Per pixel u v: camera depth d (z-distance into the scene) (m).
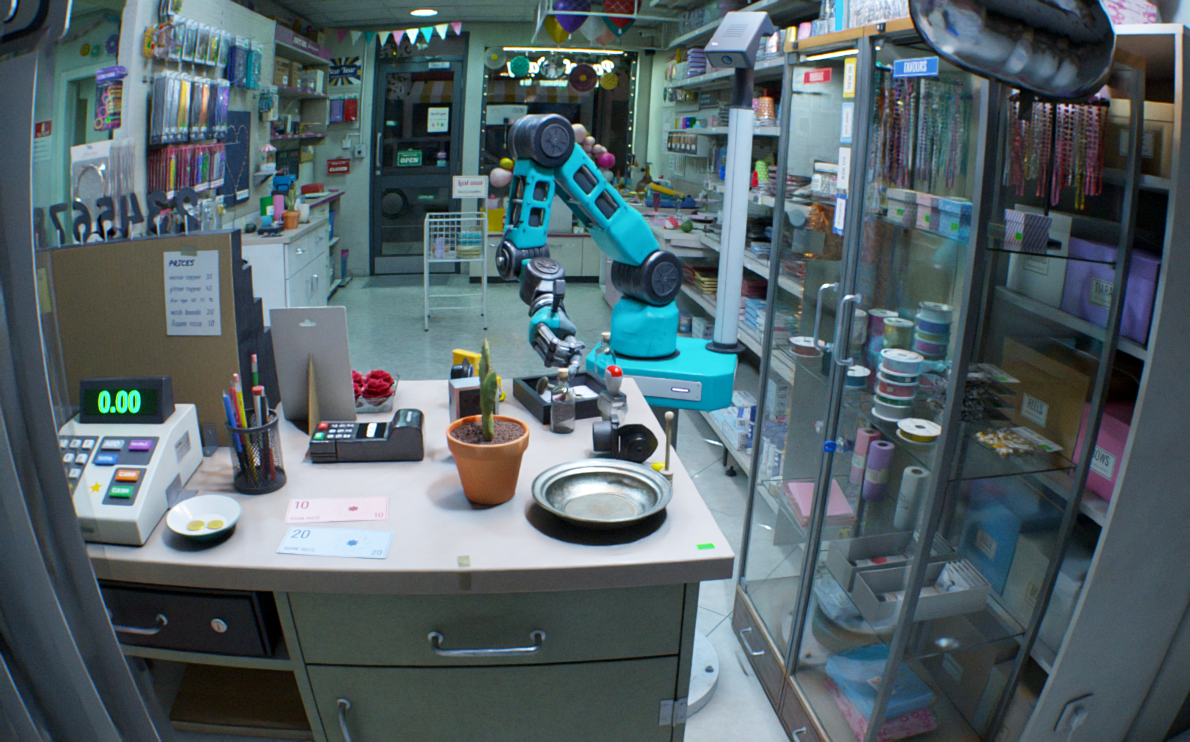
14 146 0.099
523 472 1.070
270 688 0.993
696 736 1.740
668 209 4.992
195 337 0.989
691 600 0.933
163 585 0.777
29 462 0.119
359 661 0.863
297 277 3.551
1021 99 0.882
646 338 1.595
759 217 3.693
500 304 6.051
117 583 0.758
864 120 1.346
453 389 1.047
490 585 0.832
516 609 0.884
